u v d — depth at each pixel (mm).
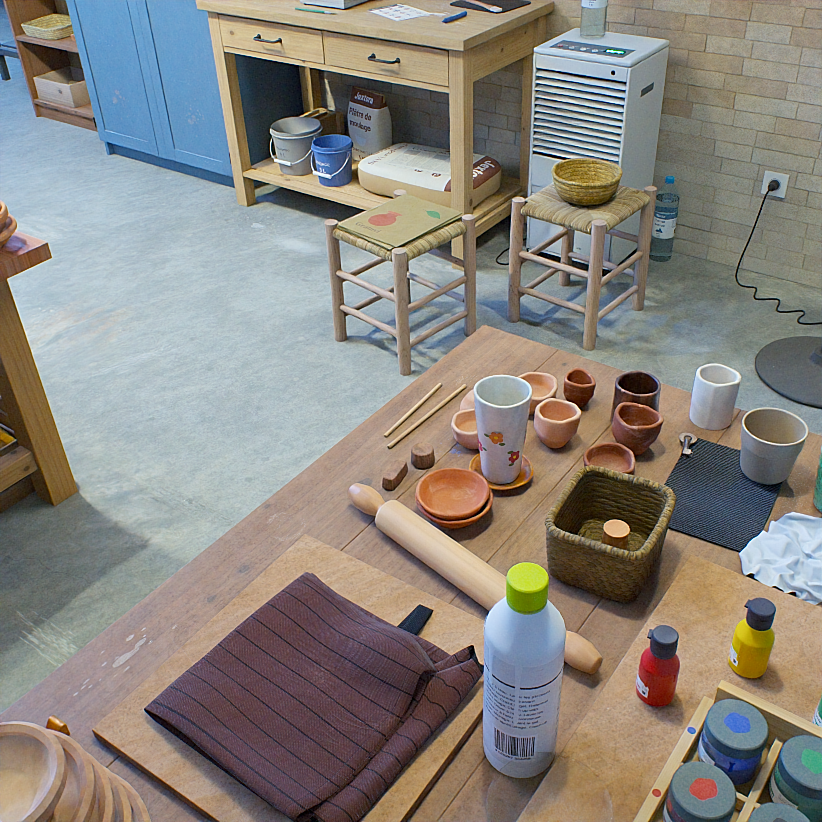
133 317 3376
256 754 1000
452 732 1037
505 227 3859
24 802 814
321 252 3739
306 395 2934
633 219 3413
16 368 2304
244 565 1281
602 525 1307
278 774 976
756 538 1276
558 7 3404
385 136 3964
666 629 981
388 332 2972
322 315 3334
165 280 3598
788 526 1298
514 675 901
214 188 4316
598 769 961
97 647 1175
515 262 3103
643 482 1244
